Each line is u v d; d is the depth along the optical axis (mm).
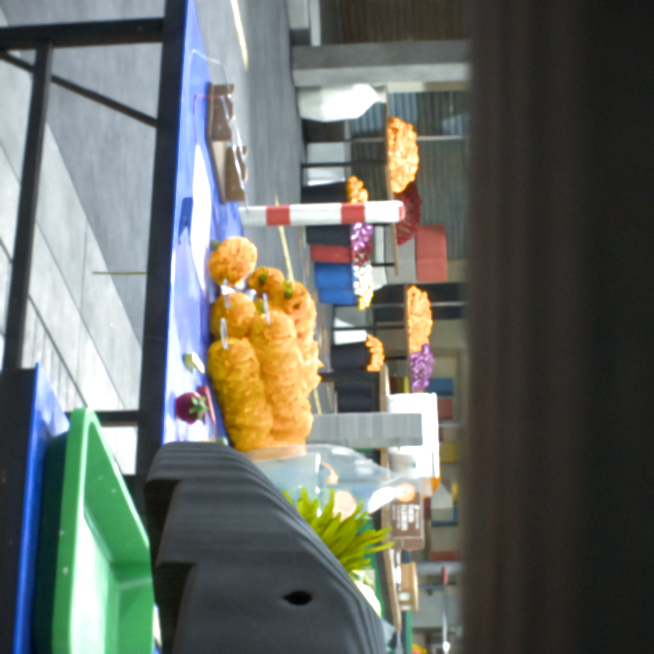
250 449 2469
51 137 4754
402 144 13417
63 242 4878
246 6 9742
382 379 7981
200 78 2289
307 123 13715
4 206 4217
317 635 100
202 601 102
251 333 2305
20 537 1277
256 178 10029
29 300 4468
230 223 2572
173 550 107
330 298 14649
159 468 117
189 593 103
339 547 2202
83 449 1324
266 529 109
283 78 11948
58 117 4849
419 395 7965
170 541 108
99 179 5420
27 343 4436
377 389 7987
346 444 7515
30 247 2077
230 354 2269
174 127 2112
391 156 13377
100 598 1526
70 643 1252
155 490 116
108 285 5521
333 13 15782
